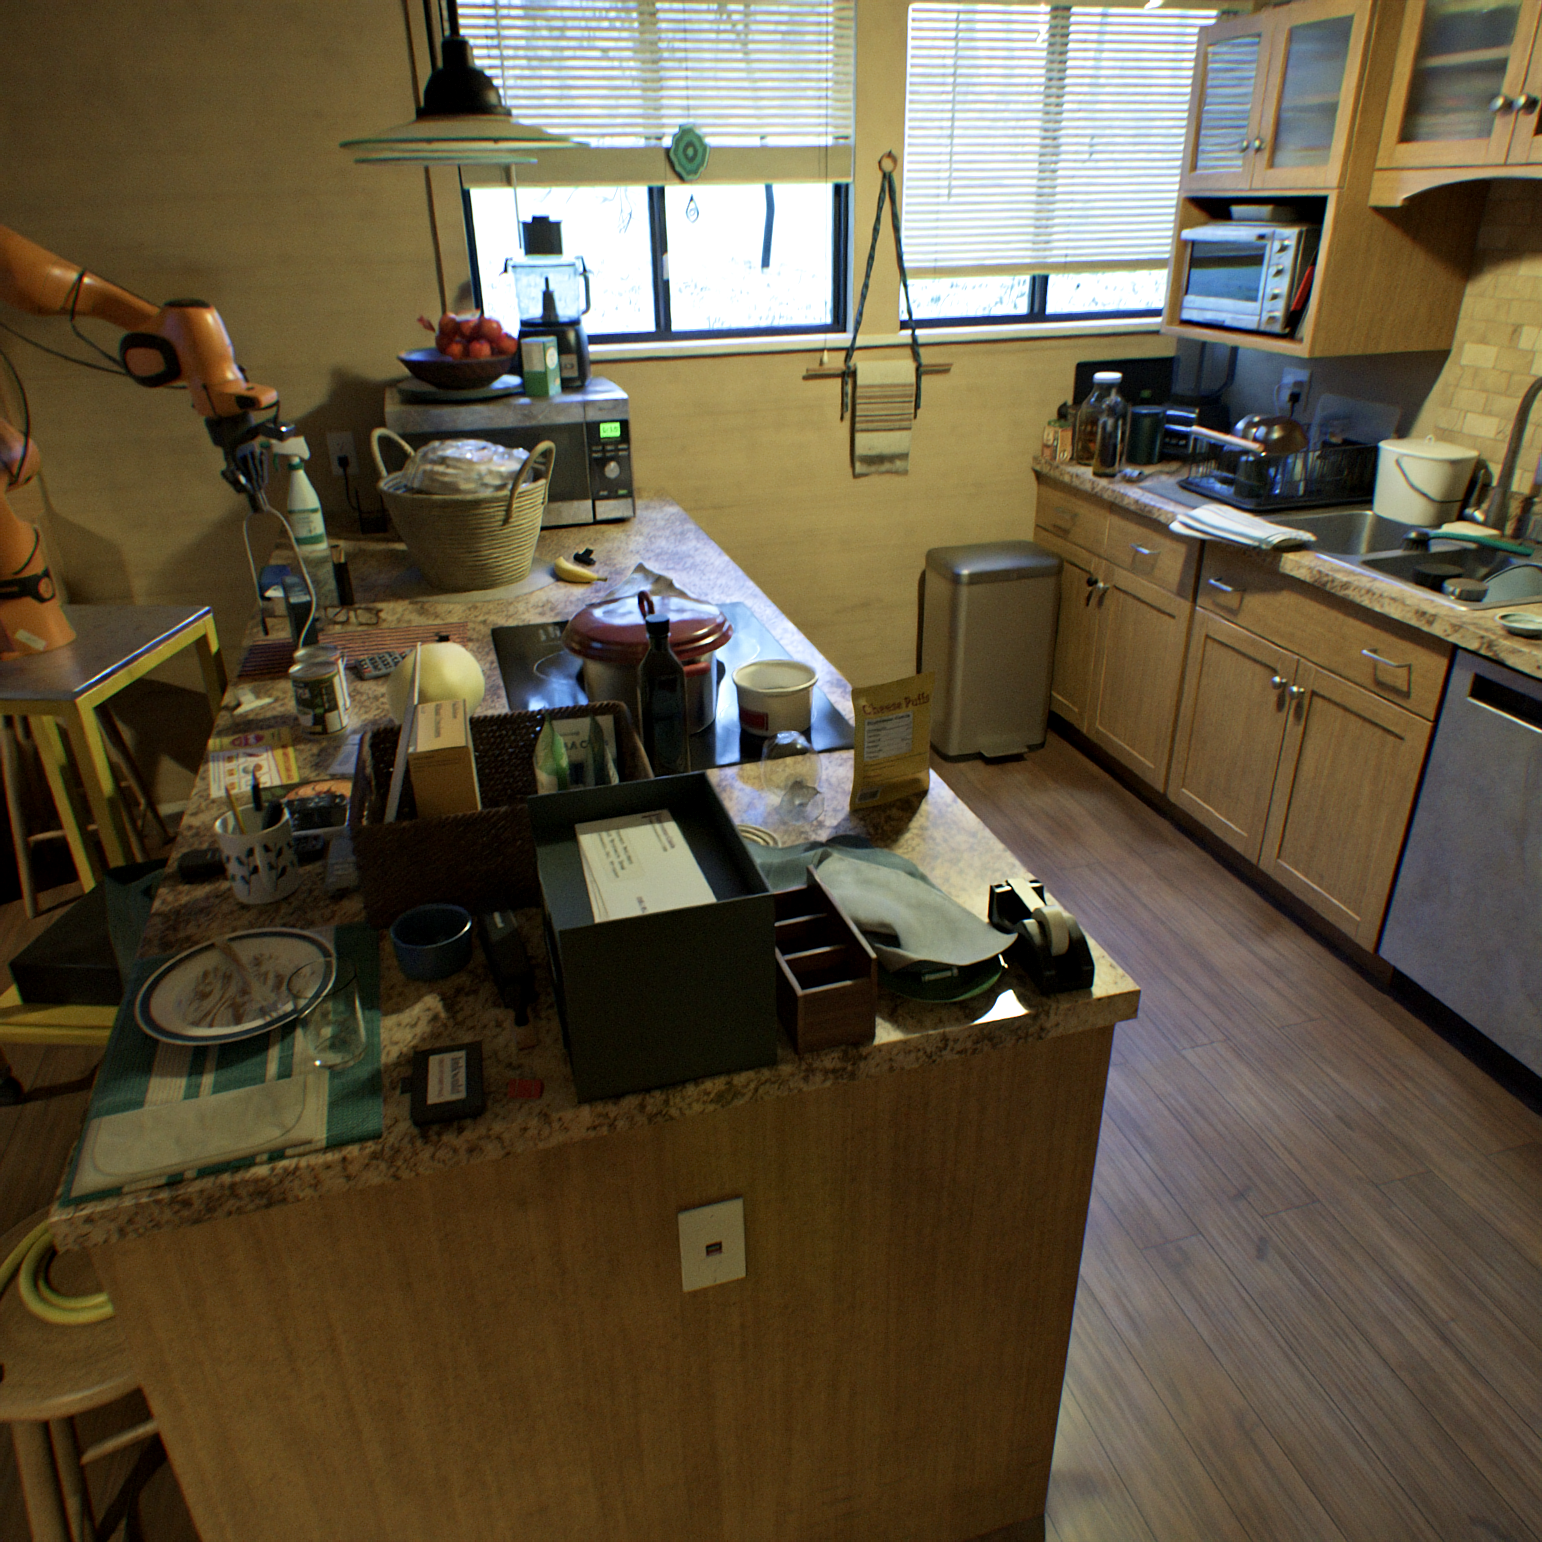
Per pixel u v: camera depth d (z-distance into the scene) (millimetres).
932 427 3668
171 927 1395
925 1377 1442
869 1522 1542
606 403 2944
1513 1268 2018
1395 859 2563
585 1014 1069
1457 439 2974
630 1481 1365
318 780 1734
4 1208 2195
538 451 2430
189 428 3080
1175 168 3528
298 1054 1180
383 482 2551
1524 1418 1773
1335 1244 2070
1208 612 3078
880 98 3204
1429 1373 1842
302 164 2904
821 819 1610
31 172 2758
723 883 1164
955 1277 1376
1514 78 2326
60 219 2812
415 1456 1245
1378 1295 1973
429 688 1784
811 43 3105
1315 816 2800
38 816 3262
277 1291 1098
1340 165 2667
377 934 1369
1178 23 3356
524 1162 1117
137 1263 1040
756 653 2186
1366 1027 2602
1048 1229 1388
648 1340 1272
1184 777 3293
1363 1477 1696
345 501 3267
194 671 3345
